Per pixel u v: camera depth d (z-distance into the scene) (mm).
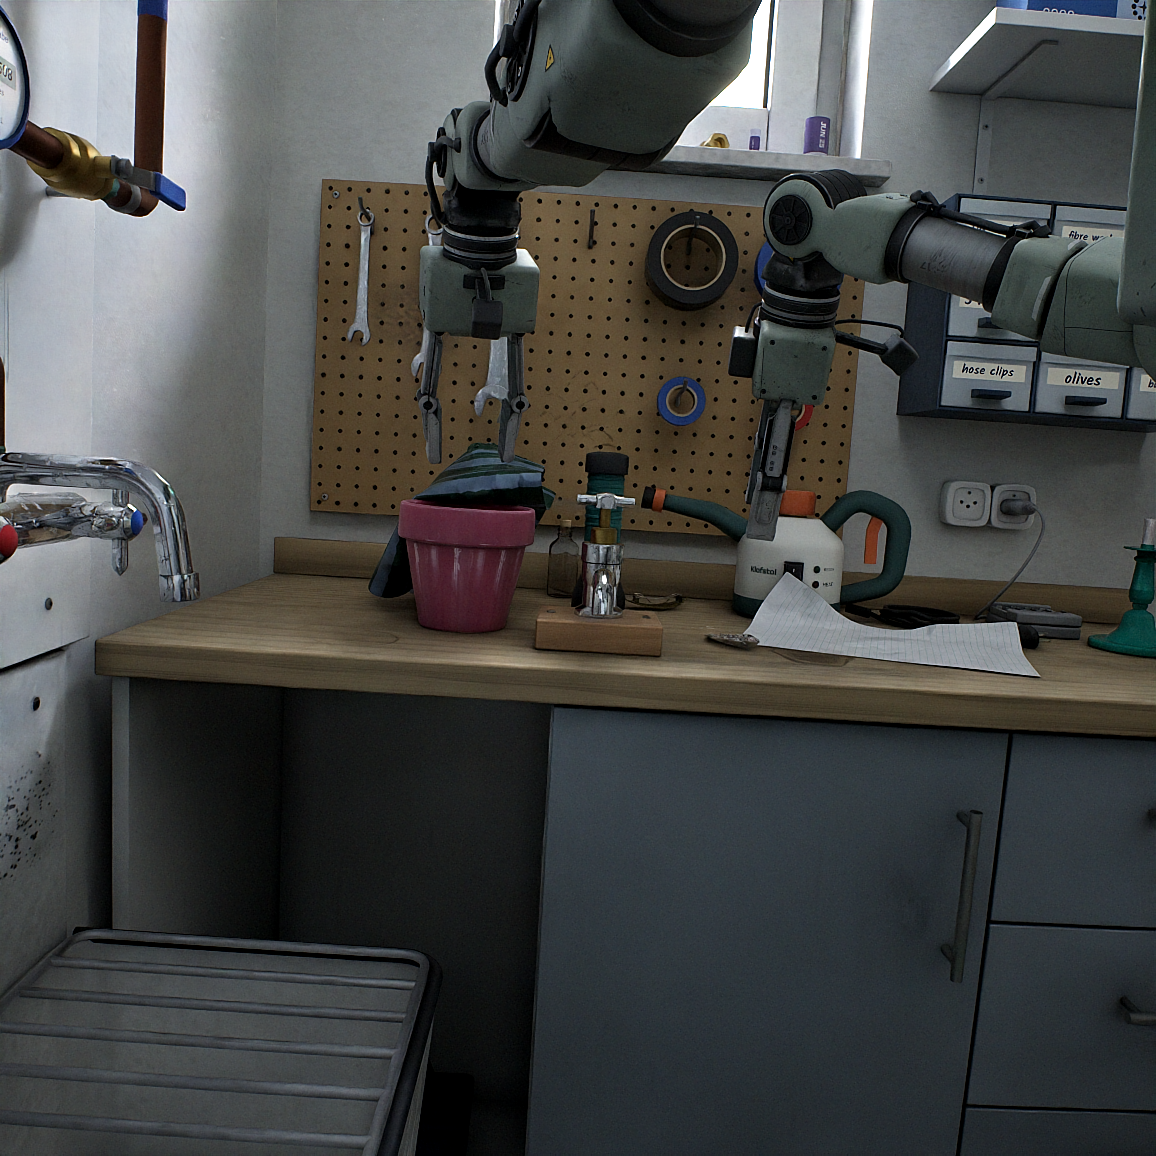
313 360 1317
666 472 1315
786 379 796
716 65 414
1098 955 884
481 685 839
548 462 1313
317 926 1399
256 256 1257
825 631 1120
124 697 869
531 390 1302
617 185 1294
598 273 1286
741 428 1310
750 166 1245
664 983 884
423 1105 1355
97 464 560
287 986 839
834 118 1401
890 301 1314
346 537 1344
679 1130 901
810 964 883
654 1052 892
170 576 564
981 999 889
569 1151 902
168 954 837
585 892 874
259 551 1346
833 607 1182
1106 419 1184
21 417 714
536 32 465
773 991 886
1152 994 889
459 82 1278
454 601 965
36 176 711
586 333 1294
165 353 1000
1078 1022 892
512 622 1057
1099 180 1297
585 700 841
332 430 1306
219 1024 839
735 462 1315
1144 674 978
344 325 1291
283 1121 842
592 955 880
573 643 912
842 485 1319
